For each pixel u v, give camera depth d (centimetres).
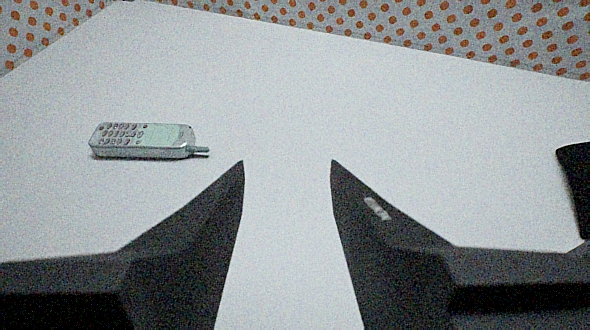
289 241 34.9
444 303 5.2
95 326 5.1
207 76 53.3
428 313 5.8
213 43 59.9
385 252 7.5
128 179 39.6
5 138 43.4
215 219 9.0
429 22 56.0
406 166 42.0
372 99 50.6
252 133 45.2
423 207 38.1
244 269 32.8
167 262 6.3
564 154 41.8
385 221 8.3
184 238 7.6
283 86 52.1
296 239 35.0
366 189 10.1
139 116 46.8
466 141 45.2
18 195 37.7
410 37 59.0
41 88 50.3
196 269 7.9
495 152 44.0
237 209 11.2
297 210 37.4
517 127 47.4
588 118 49.1
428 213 37.5
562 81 55.1
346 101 50.1
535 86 54.0
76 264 5.0
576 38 50.9
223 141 44.0
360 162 42.3
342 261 33.6
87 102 48.5
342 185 10.5
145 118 46.5
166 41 60.0
